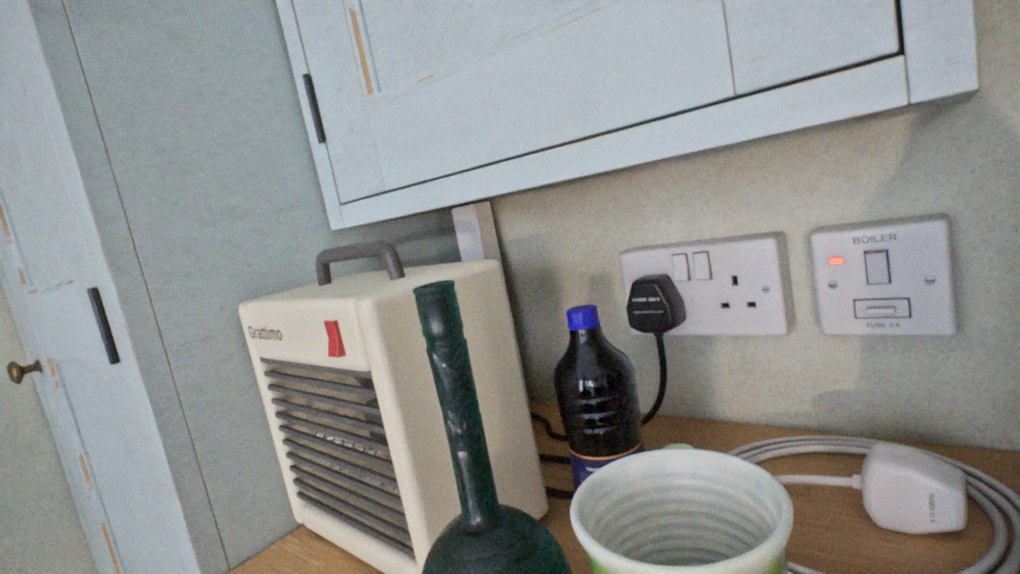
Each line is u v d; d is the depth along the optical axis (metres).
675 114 0.320
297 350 0.400
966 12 0.224
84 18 0.405
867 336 0.453
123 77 0.422
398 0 0.432
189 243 0.451
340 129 0.500
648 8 0.304
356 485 0.391
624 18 0.314
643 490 0.274
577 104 0.345
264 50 0.510
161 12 0.445
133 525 0.602
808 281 0.471
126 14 0.426
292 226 0.521
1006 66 0.365
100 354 0.480
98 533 0.694
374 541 0.401
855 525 0.361
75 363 0.575
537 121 0.366
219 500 0.457
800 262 0.472
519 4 0.365
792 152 0.456
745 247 0.465
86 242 0.425
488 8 0.381
